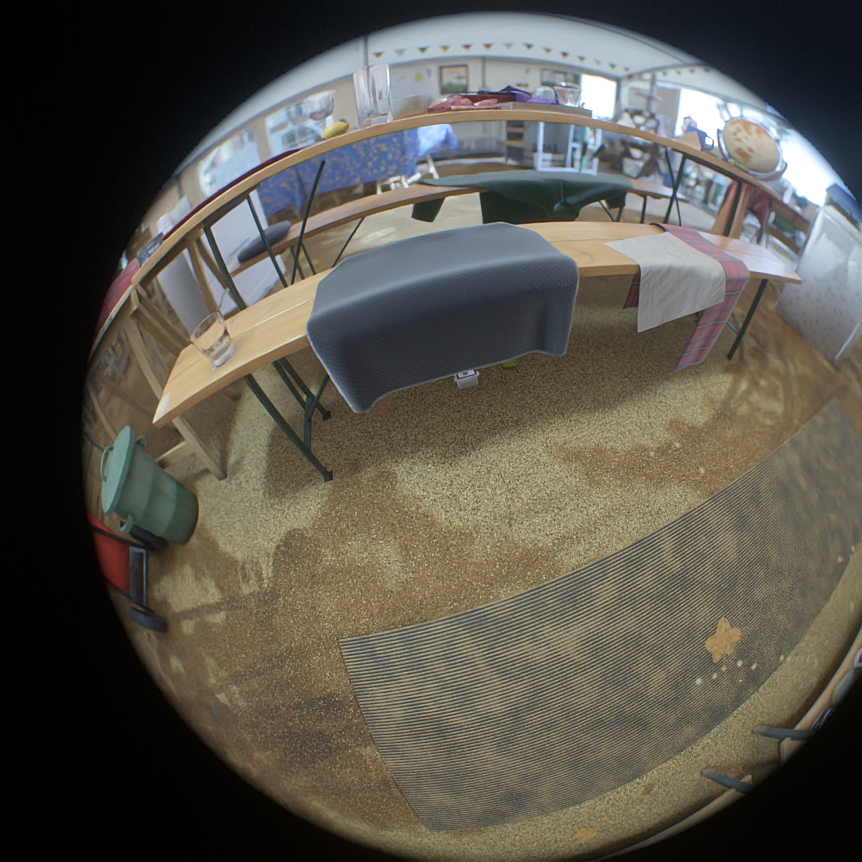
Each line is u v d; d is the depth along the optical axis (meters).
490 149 3.951
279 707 0.439
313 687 0.498
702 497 0.769
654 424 0.896
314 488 0.785
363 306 0.432
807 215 1.087
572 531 0.735
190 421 0.922
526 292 0.504
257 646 0.526
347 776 0.358
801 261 0.982
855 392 1.063
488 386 0.966
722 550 0.685
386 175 1.953
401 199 0.819
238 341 0.440
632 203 2.225
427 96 0.378
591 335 1.099
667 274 0.573
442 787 0.381
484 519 0.753
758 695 0.432
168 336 0.503
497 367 1.007
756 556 0.663
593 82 2.808
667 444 0.859
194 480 0.773
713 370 1.032
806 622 0.514
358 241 1.678
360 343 0.468
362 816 0.266
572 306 0.558
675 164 2.546
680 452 0.845
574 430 0.883
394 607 0.634
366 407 0.567
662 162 3.523
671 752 0.400
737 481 0.790
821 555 0.621
